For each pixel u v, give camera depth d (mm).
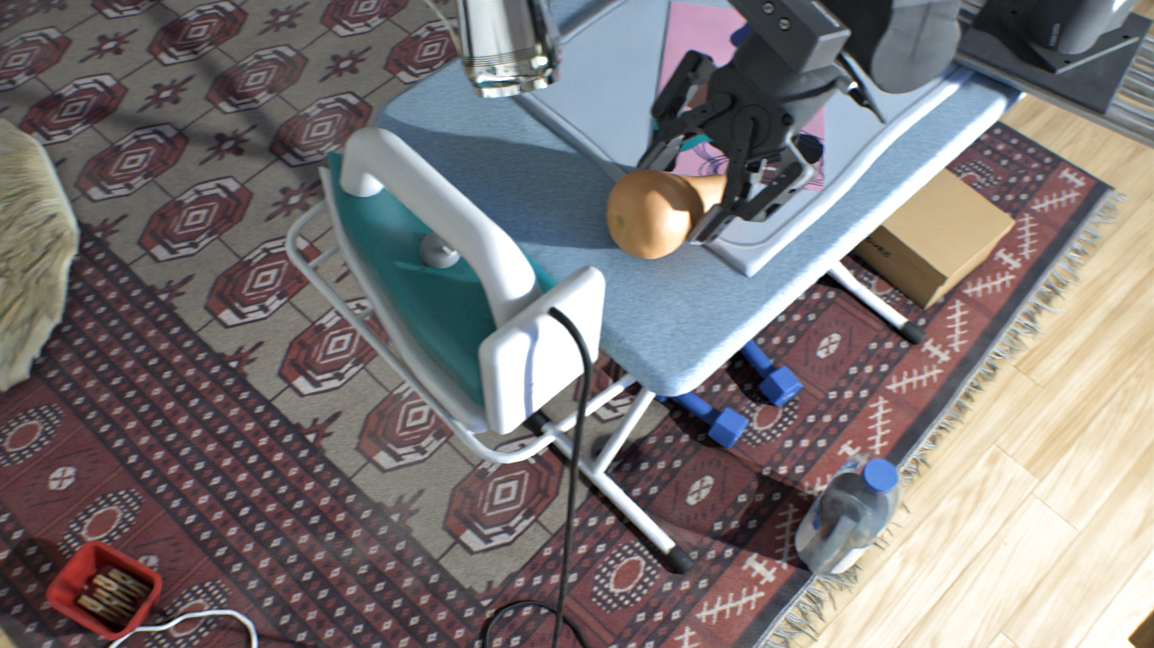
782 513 1564
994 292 1796
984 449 1637
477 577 1500
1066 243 1857
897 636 1473
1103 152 1987
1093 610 1499
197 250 1807
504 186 783
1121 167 1968
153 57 2063
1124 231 1883
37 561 1499
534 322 588
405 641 1448
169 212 1851
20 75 2027
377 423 1631
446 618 1467
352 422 1631
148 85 2020
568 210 772
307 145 1944
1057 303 1793
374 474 1584
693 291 734
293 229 779
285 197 1875
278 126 1968
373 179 675
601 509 1561
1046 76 823
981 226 1723
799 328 1746
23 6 2134
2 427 1613
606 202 777
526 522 1547
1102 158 1979
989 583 1518
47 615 1457
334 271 1789
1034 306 1788
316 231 1835
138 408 1637
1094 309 1788
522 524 1546
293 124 1972
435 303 657
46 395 1646
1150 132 806
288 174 1904
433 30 2122
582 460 1578
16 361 1634
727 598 1491
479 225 595
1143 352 1742
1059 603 1504
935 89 847
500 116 822
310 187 1889
